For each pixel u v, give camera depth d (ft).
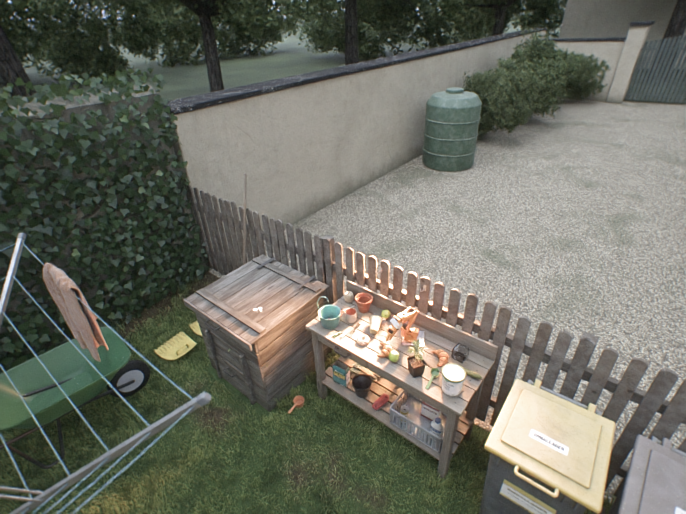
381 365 8.199
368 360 8.330
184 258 15.048
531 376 8.157
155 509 8.467
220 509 8.404
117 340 10.318
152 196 12.732
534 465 5.970
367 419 10.104
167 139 12.668
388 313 9.293
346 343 8.780
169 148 13.438
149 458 9.297
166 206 13.349
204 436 9.873
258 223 12.272
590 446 6.153
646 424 7.024
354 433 9.784
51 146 10.588
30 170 10.132
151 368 11.859
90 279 12.153
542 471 5.891
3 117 9.727
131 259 12.844
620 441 7.502
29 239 10.806
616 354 6.802
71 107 10.886
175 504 8.532
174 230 14.058
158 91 12.570
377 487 8.654
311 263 11.397
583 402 7.637
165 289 14.670
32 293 11.281
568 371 7.548
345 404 10.393
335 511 8.276
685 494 5.561
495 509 7.097
